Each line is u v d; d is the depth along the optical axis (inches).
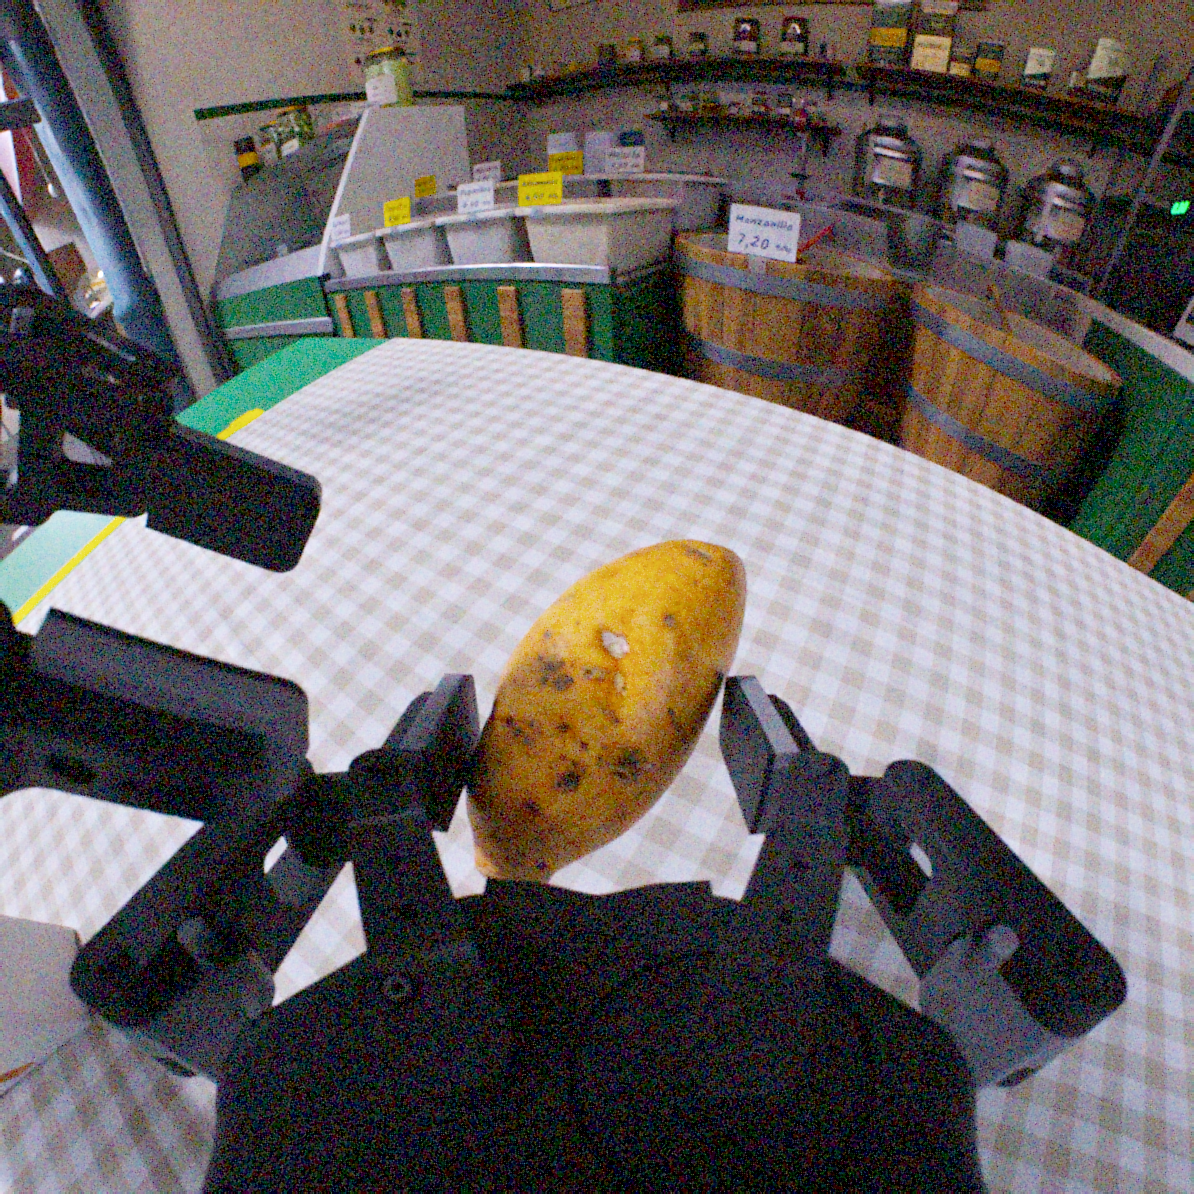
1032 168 43.95
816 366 27.04
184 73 29.46
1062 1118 3.02
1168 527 14.54
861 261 28.28
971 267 28.23
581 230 26.44
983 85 36.05
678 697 4.24
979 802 7.43
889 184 55.17
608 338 29.93
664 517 13.44
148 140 30.80
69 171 25.71
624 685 4.15
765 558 12.26
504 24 62.29
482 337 35.02
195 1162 3.11
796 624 10.82
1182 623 9.51
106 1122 3.11
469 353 23.15
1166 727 7.30
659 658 4.19
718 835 7.84
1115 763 7.11
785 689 9.73
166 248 43.02
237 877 2.03
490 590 11.90
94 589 13.06
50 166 70.28
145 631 11.43
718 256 24.30
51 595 13.10
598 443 16.14
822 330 24.94
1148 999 3.71
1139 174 33.03
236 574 12.88
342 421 19.11
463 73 64.93
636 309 30.05
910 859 2.98
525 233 30.06
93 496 2.34
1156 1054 3.08
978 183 45.58
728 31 52.85
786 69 53.71
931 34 34.95
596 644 4.25
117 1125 3.13
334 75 46.31
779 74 56.23
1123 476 16.92
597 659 4.18
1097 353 20.35
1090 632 9.82
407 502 14.52
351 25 41.65
